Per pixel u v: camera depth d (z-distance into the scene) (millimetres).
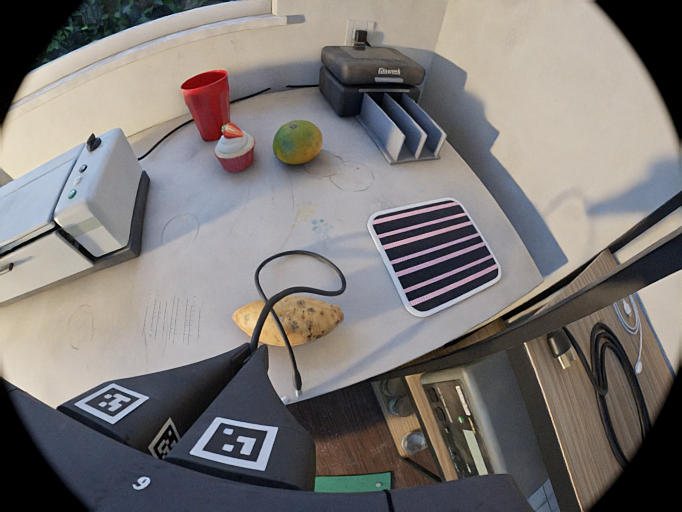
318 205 364
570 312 138
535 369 179
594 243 318
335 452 767
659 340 193
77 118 336
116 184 246
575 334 197
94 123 374
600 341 193
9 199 172
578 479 115
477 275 325
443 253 338
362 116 476
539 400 169
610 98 206
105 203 217
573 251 372
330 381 252
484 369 333
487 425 289
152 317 260
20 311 212
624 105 189
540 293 441
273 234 335
